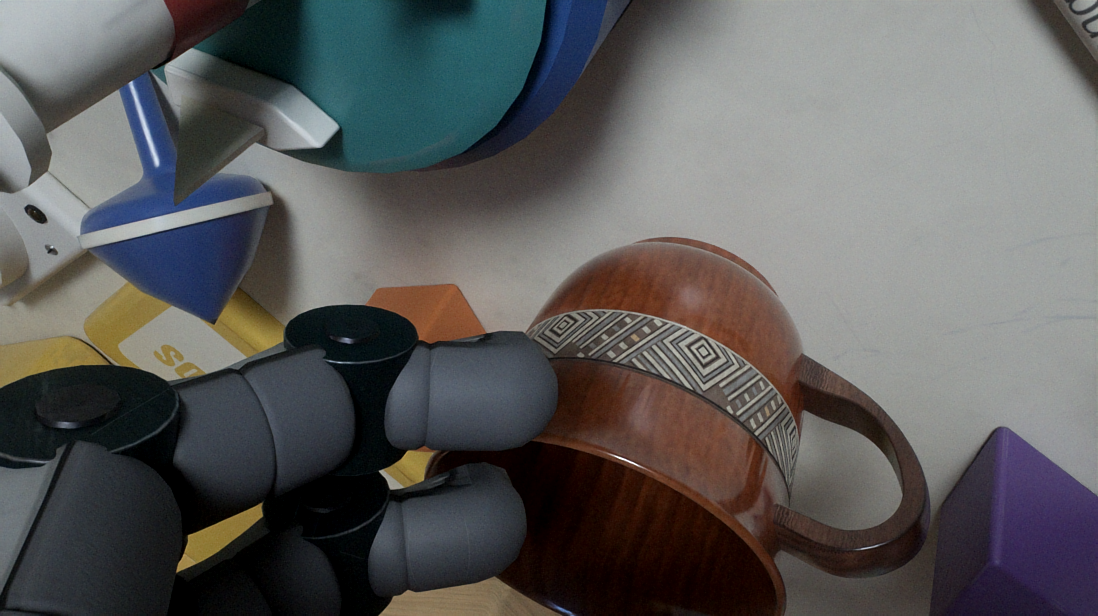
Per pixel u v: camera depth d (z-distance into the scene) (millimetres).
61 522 62
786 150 181
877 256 192
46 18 92
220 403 81
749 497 162
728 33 167
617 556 216
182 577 87
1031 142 160
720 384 171
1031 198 168
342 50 131
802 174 184
